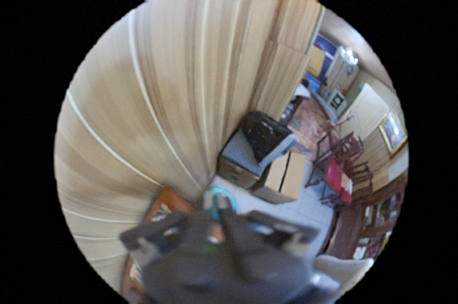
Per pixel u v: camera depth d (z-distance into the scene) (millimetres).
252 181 1002
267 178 952
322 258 229
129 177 205
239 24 171
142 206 296
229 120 766
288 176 1041
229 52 282
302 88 1253
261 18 176
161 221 56
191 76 240
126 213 208
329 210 1248
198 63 222
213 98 420
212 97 409
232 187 1307
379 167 495
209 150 728
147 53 84
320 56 537
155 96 182
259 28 249
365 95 690
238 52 321
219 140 809
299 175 1011
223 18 115
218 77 350
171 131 308
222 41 210
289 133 630
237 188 1308
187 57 176
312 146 1726
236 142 956
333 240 803
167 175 402
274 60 533
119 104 104
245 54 371
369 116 792
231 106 649
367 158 935
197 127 443
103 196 112
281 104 824
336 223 1084
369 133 894
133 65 79
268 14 154
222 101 507
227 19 126
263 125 735
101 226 81
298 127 1864
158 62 124
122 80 79
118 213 169
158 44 86
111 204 141
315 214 1221
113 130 116
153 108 197
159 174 346
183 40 122
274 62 547
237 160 889
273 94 790
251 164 889
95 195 83
